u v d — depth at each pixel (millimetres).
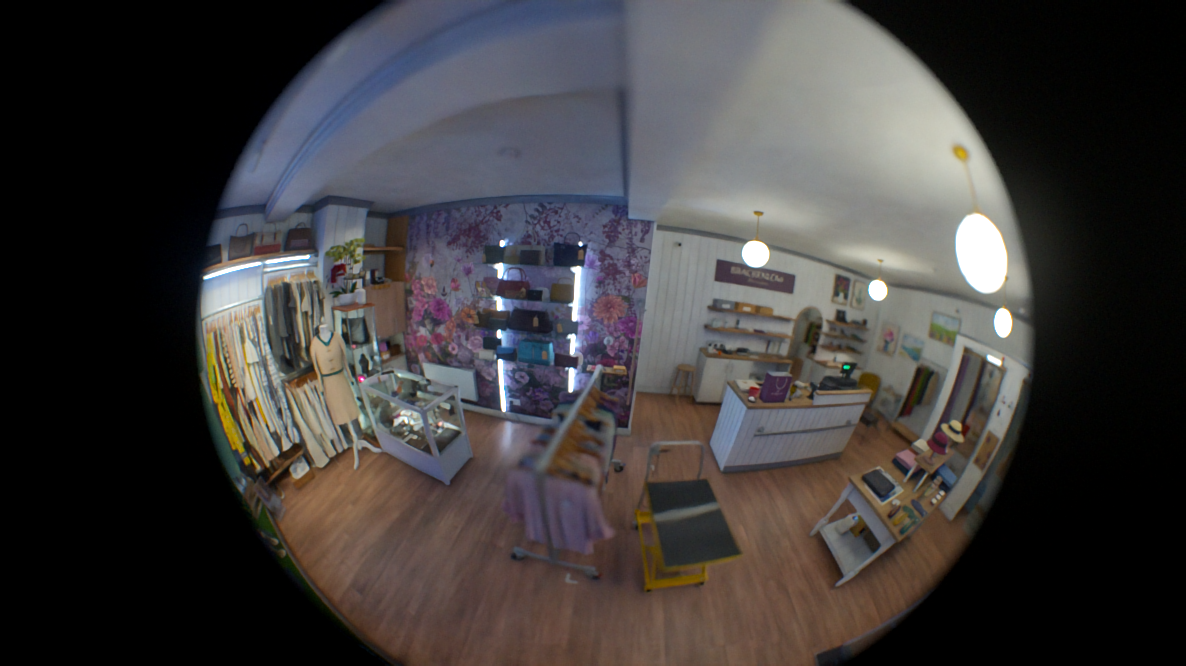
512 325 2516
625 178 1752
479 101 530
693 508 1302
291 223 900
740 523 1663
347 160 576
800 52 232
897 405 2809
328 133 305
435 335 2849
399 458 1799
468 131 931
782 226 2334
